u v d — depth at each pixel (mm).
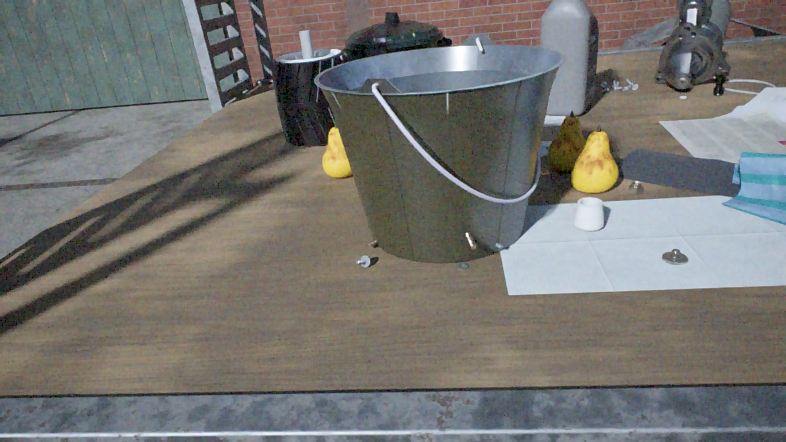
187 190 1086
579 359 535
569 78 1243
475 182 660
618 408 459
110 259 838
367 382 535
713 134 1080
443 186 659
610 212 817
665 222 772
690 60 1342
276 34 4434
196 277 760
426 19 4291
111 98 4677
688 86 1354
